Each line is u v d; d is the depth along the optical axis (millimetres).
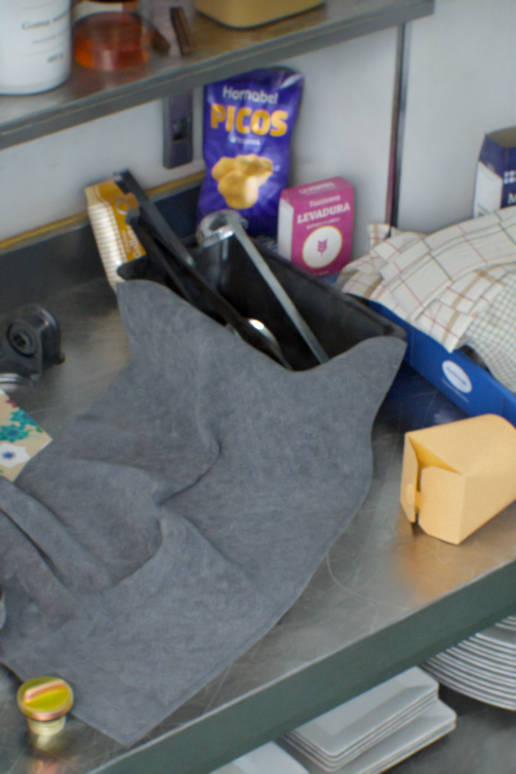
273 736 2150
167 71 2128
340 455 2292
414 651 2185
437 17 2412
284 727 2154
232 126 2595
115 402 2419
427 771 2539
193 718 2012
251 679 2058
